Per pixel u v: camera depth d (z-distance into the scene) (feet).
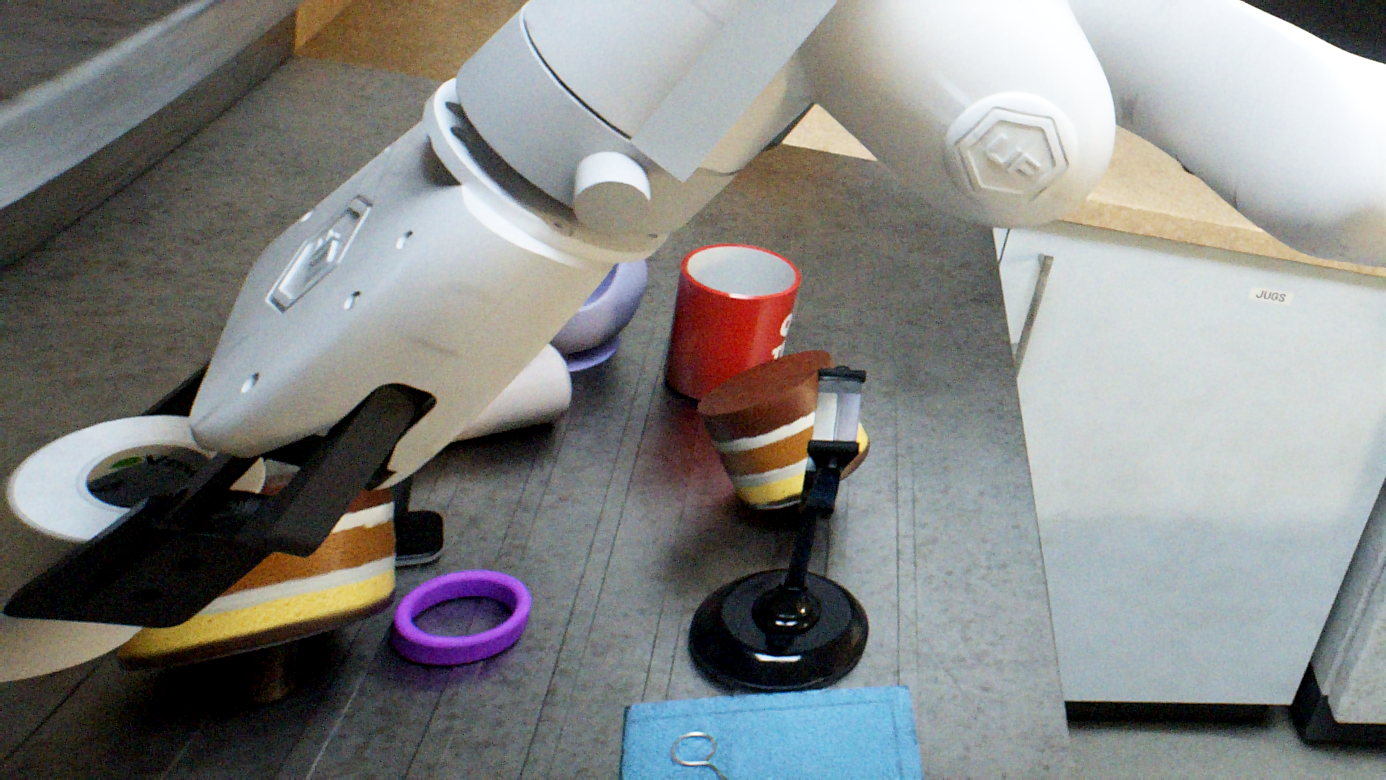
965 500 3.238
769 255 3.359
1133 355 5.563
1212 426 5.856
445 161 1.272
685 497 2.936
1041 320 5.353
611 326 3.191
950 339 3.863
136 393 2.766
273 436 1.265
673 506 2.905
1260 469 6.049
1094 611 6.119
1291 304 5.693
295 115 3.811
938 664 2.748
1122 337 5.506
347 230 1.353
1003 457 3.441
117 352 2.851
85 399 2.728
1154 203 5.272
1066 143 1.388
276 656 2.263
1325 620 6.603
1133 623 6.224
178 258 3.147
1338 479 6.221
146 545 1.347
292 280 1.359
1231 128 1.773
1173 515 6.012
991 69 1.341
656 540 2.802
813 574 2.779
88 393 2.742
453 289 1.259
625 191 1.254
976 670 2.767
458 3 4.787
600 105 1.260
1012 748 2.620
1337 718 6.667
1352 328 5.852
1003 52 1.344
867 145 1.372
